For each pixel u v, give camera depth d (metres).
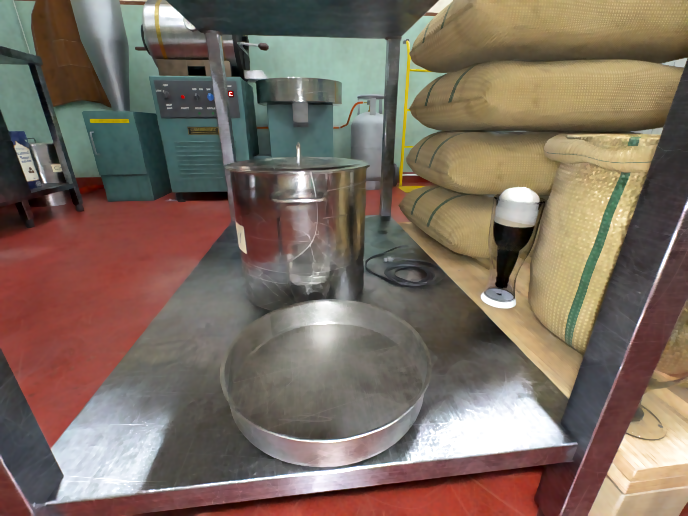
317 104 2.217
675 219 0.239
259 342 0.486
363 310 0.523
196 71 2.134
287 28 0.918
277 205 0.496
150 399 0.394
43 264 1.240
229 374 0.404
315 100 2.105
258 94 2.203
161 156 2.485
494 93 0.687
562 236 0.501
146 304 0.957
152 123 2.362
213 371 0.439
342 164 0.541
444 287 0.670
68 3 2.290
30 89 2.400
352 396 0.396
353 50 2.641
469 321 0.552
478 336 0.512
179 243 1.466
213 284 0.684
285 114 2.217
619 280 0.285
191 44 1.986
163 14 1.927
